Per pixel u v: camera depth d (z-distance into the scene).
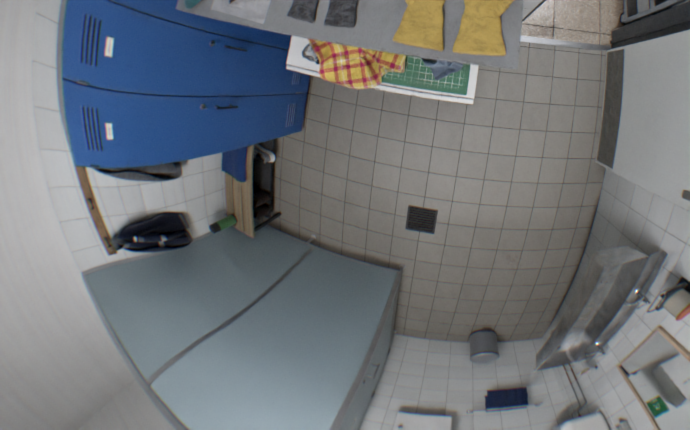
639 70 1.352
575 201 1.555
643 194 1.101
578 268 1.377
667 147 0.952
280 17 0.630
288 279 0.963
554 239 1.485
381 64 0.929
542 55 1.840
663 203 0.907
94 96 0.278
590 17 1.886
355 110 1.810
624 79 1.499
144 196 0.570
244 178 1.274
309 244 1.433
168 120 0.641
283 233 1.450
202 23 0.849
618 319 0.582
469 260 1.484
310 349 0.406
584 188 1.576
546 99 1.763
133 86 0.487
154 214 0.583
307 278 1.046
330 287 1.032
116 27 0.421
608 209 1.381
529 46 1.861
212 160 1.265
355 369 0.347
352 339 0.608
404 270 1.475
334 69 0.990
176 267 0.424
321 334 0.573
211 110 0.895
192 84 0.793
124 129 0.401
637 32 1.498
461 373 0.701
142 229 0.384
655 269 0.666
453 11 0.611
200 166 1.141
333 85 1.861
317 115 1.810
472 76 0.961
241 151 1.306
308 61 1.003
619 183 1.376
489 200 1.607
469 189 1.636
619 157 1.341
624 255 0.802
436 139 1.738
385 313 0.905
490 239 1.525
